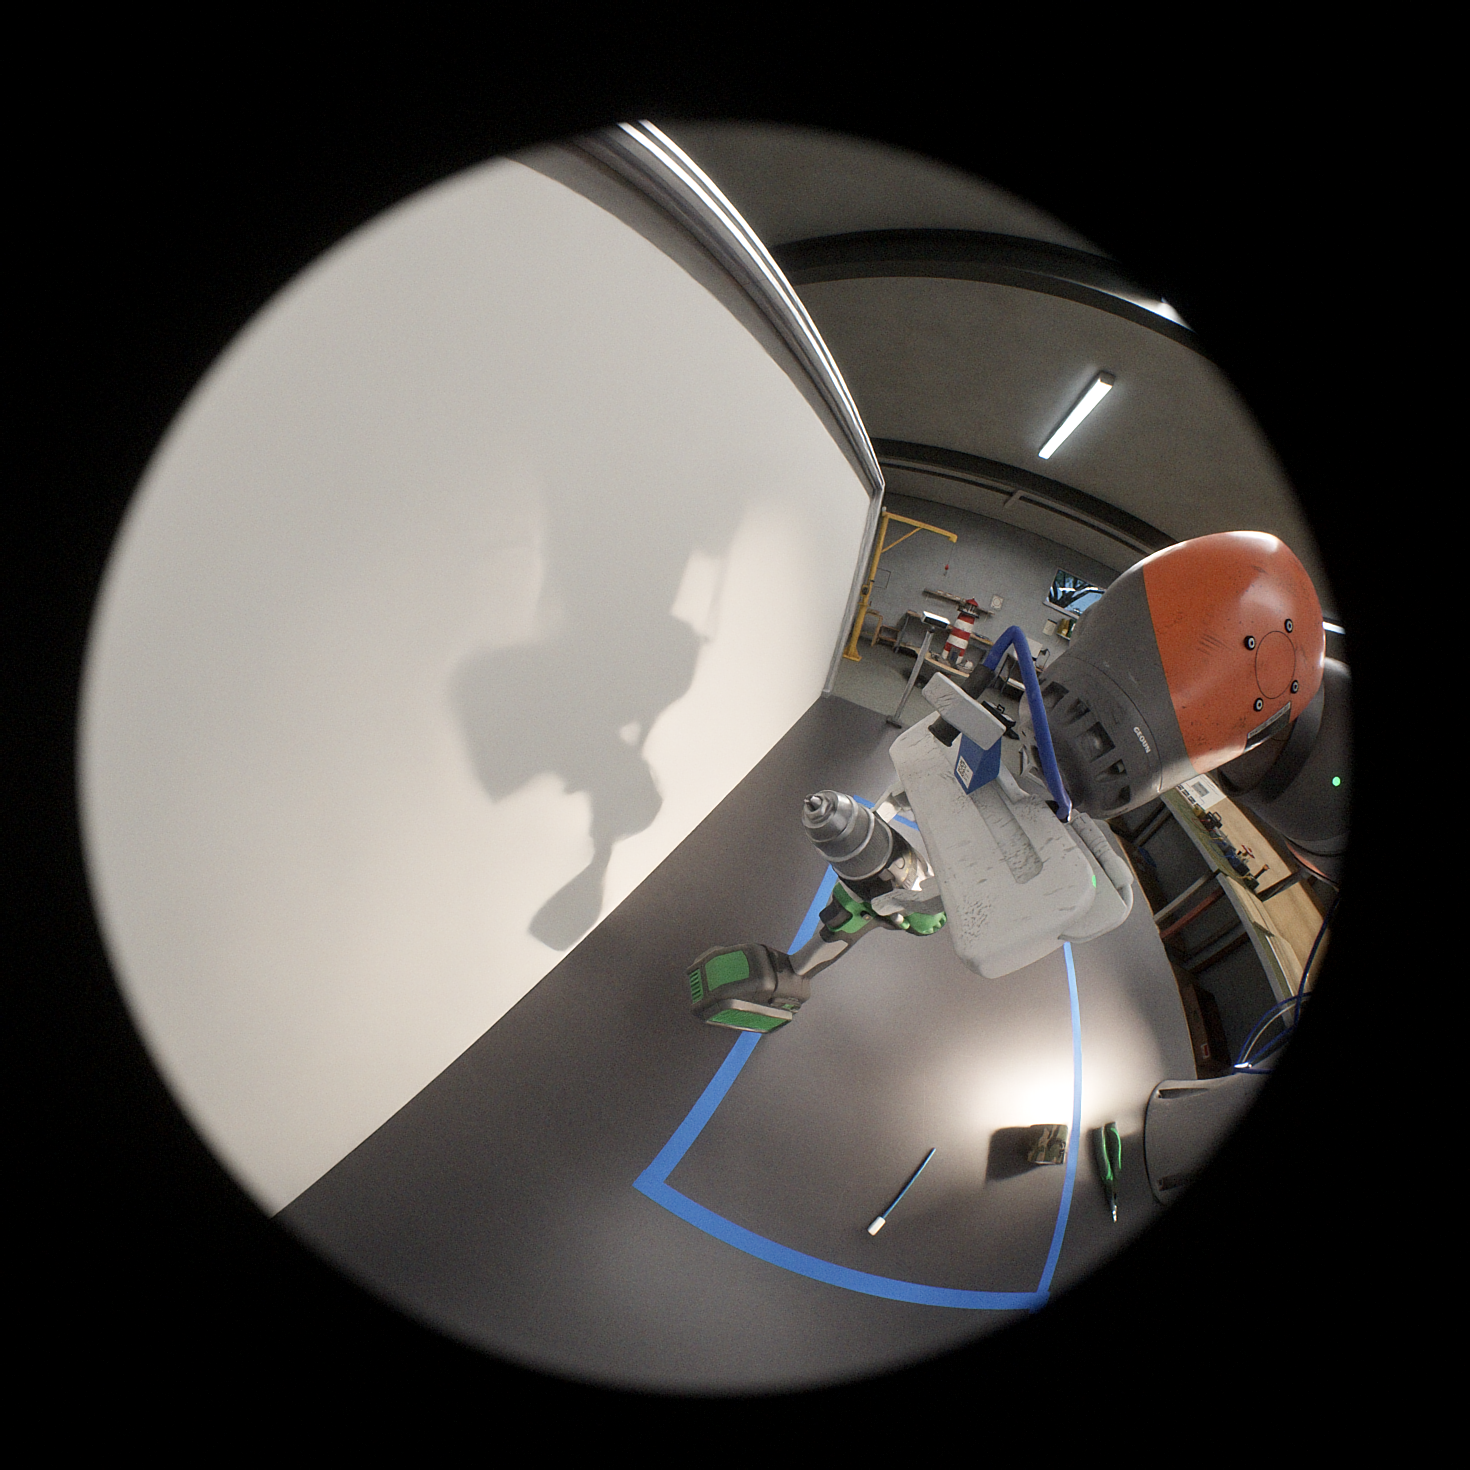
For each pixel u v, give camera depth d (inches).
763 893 19.10
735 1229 5.08
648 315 4.00
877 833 7.00
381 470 2.65
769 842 22.56
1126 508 50.75
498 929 9.60
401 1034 6.19
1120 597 3.46
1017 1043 10.29
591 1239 4.12
